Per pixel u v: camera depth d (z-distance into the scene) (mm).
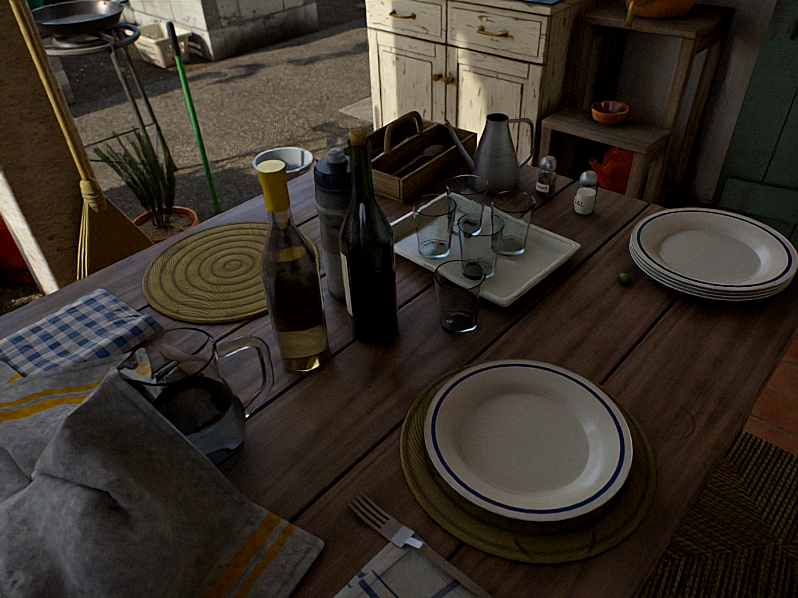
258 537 664
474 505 683
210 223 1194
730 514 1007
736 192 2132
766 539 977
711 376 831
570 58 2204
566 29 2105
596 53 2334
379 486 714
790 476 1057
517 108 2237
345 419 794
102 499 579
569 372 804
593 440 734
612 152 2277
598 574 625
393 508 690
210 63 4397
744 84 2129
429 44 2363
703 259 999
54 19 2434
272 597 614
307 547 653
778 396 1786
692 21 1940
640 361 857
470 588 607
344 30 4943
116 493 576
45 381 842
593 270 1028
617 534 651
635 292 977
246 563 642
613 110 2125
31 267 2108
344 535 667
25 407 806
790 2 1799
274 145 3276
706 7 2054
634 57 2328
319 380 851
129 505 578
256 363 882
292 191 1284
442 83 2410
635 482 699
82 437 607
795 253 971
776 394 1792
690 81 2238
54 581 569
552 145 2204
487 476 705
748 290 904
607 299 966
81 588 558
